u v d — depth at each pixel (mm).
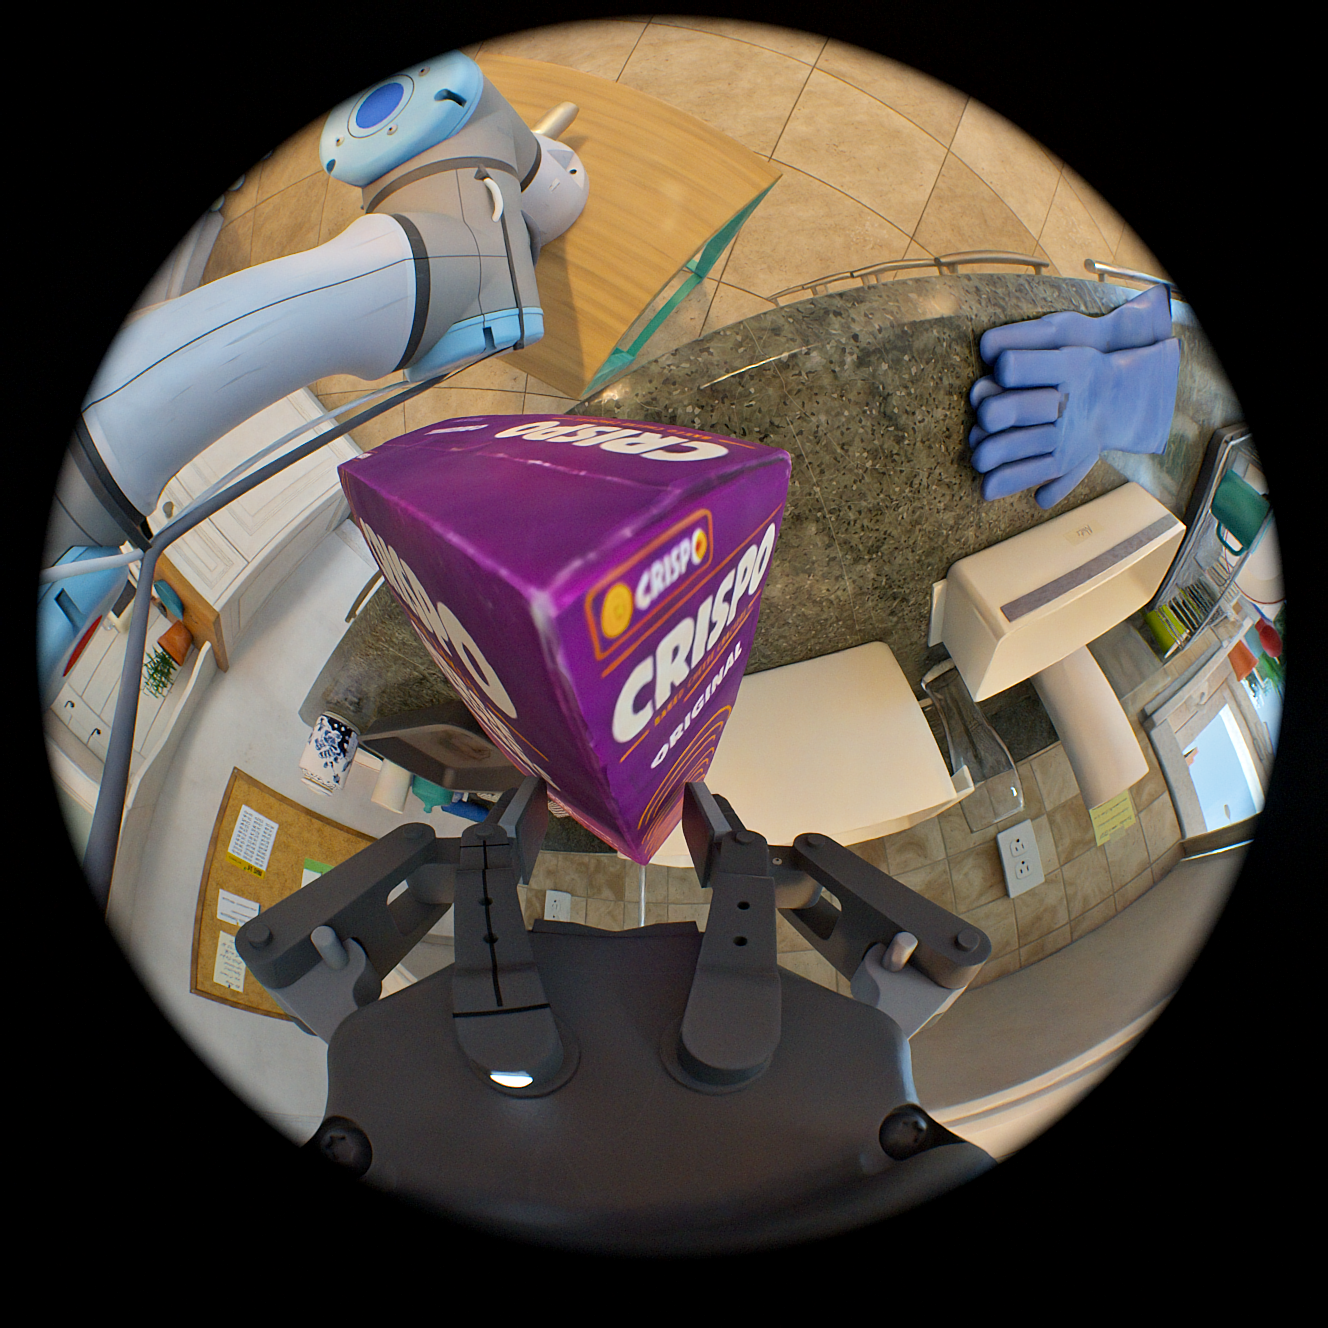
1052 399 73
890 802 176
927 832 389
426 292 69
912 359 102
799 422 139
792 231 415
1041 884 211
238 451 348
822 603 232
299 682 751
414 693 342
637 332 686
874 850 422
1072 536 126
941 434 128
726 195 121
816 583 218
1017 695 369
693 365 126
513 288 101
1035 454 104
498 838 69
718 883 55
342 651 295
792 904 69
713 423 143
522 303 111
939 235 278
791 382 124
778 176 96
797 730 241
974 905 268
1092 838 181
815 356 112
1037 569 141
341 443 697
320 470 632
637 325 670
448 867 60
